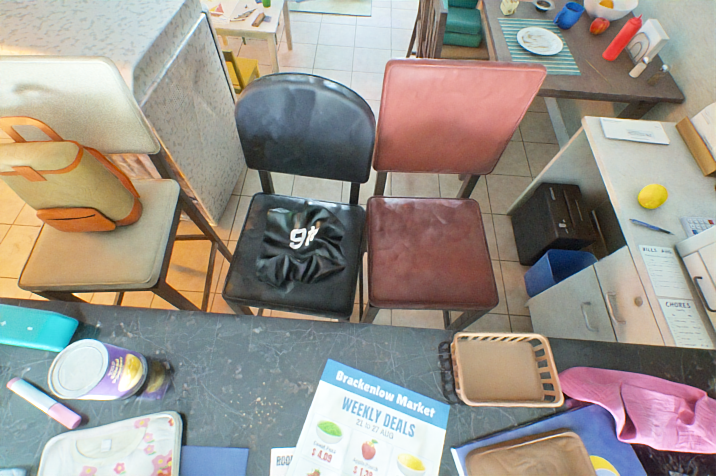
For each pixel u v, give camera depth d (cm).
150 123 118.1
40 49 109.2
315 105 80.1
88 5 121.8
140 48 111.1
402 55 269.5
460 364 58.0
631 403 53.2
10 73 80.3
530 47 154.6
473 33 193.1
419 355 58.6
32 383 54.5
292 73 78.6
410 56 269.2
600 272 121.1
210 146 161.7
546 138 231.2
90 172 84.5
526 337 60.7
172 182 113.2
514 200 205.3
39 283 95.1
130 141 98.2
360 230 106.8
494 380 56.9
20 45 109.8
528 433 51.7
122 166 149.1
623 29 143.1
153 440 49.3
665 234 109.6
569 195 164.7
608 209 182.5
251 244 102.7
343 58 265.1
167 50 121.3
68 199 86.9
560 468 48.7
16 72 80.2
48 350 57.0
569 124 220.8
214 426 52.5
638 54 151.6
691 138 127.5
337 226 101.1
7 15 117.3
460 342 59.4
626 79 147.0
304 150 92.2
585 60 152.5
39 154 76.8
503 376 57.3
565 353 59.6
